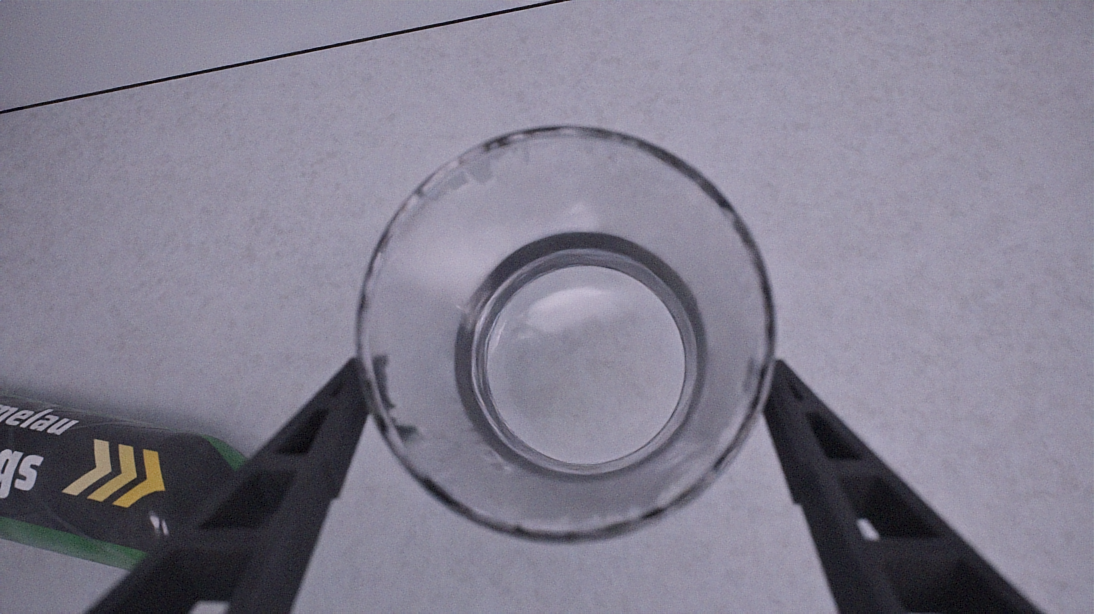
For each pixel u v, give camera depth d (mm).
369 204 328
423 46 361
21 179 366
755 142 312
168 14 340
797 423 108
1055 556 235
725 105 321
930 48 317
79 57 358
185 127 363
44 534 245
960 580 85
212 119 363
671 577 249
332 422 110
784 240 292
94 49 355
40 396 314
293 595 92
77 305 330
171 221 341
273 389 299
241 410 298
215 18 346
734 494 257
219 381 304
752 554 248
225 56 369
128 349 317
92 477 239
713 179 308
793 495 104
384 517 272
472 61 353
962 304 271
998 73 307
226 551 88
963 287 274
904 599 88
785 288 284
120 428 256
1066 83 301
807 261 287
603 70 339
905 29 323
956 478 248
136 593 82
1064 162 287
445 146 335
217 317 317
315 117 353
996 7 321
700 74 330
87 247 343
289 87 363
